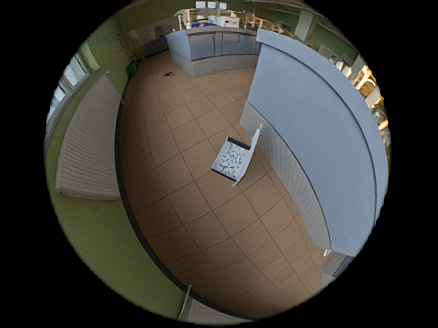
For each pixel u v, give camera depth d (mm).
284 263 446
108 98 691
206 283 396
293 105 390
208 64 1258
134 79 1685
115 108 864
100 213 296
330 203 315
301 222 626
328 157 304
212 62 1251
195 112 1077
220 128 995
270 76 403
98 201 335
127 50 1555
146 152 898
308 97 288
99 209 307
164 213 694
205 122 1023
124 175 797
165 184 790
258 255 540
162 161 866
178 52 1237
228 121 1029
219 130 986
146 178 801
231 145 925
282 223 650
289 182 698
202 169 845
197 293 300
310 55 140
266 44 268
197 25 709
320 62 126
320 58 113
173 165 854
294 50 179
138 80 1603
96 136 460
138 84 1503
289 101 399
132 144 935
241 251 572
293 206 702
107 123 660
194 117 1050
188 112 1079
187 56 1070
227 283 397
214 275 454
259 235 626
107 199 415
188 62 1181
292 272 344
